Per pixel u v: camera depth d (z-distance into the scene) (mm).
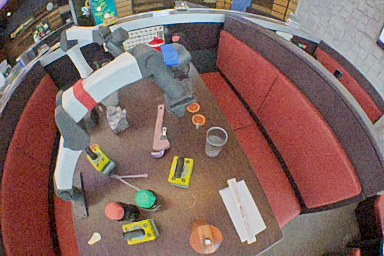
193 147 540
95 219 335
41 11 1253
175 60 312
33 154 441
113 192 409
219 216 390
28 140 415
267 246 312
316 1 1016
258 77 769
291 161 648
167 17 803
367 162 227
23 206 219
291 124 610
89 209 352
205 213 396
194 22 914
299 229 830
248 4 2201
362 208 640
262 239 331
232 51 941
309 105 489
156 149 514
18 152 309
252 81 838
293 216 585
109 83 239
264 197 425
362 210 629
